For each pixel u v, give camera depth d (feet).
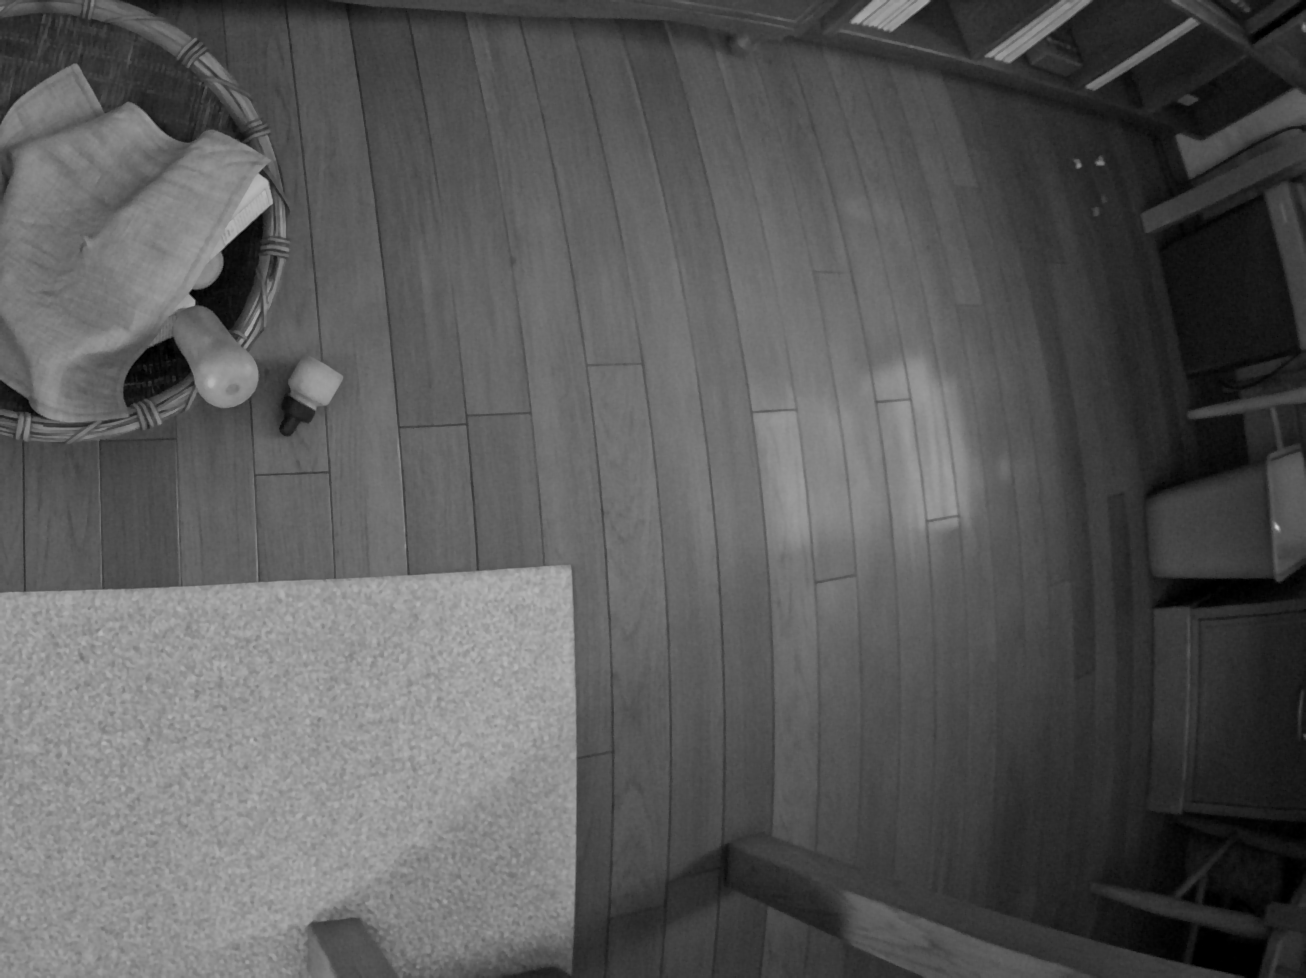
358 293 3.165
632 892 2.650
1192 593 2.694
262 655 2.860
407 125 3.323
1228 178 2.547
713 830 2.692
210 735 2.800
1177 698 2.470
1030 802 2.608
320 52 3.395
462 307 3.154
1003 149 3.403
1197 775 2.184
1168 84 2.959
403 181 3.268
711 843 2.680
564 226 3.238
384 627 2.879
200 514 2.986
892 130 3.392
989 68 3.190
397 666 2.848
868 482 2.994
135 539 2.967
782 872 2.314
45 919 2.649
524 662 2.845
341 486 3.007
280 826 2.726
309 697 2.827
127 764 2.777
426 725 2.801
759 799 2.711
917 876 2.578
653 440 3.041
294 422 2.980
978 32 3.088
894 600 2.876
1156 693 2.641
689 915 2.614
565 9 3.153
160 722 2.810
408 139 3.309
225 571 2.943
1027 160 3.396
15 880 2.681
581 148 3.314
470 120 3.333
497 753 2.773
